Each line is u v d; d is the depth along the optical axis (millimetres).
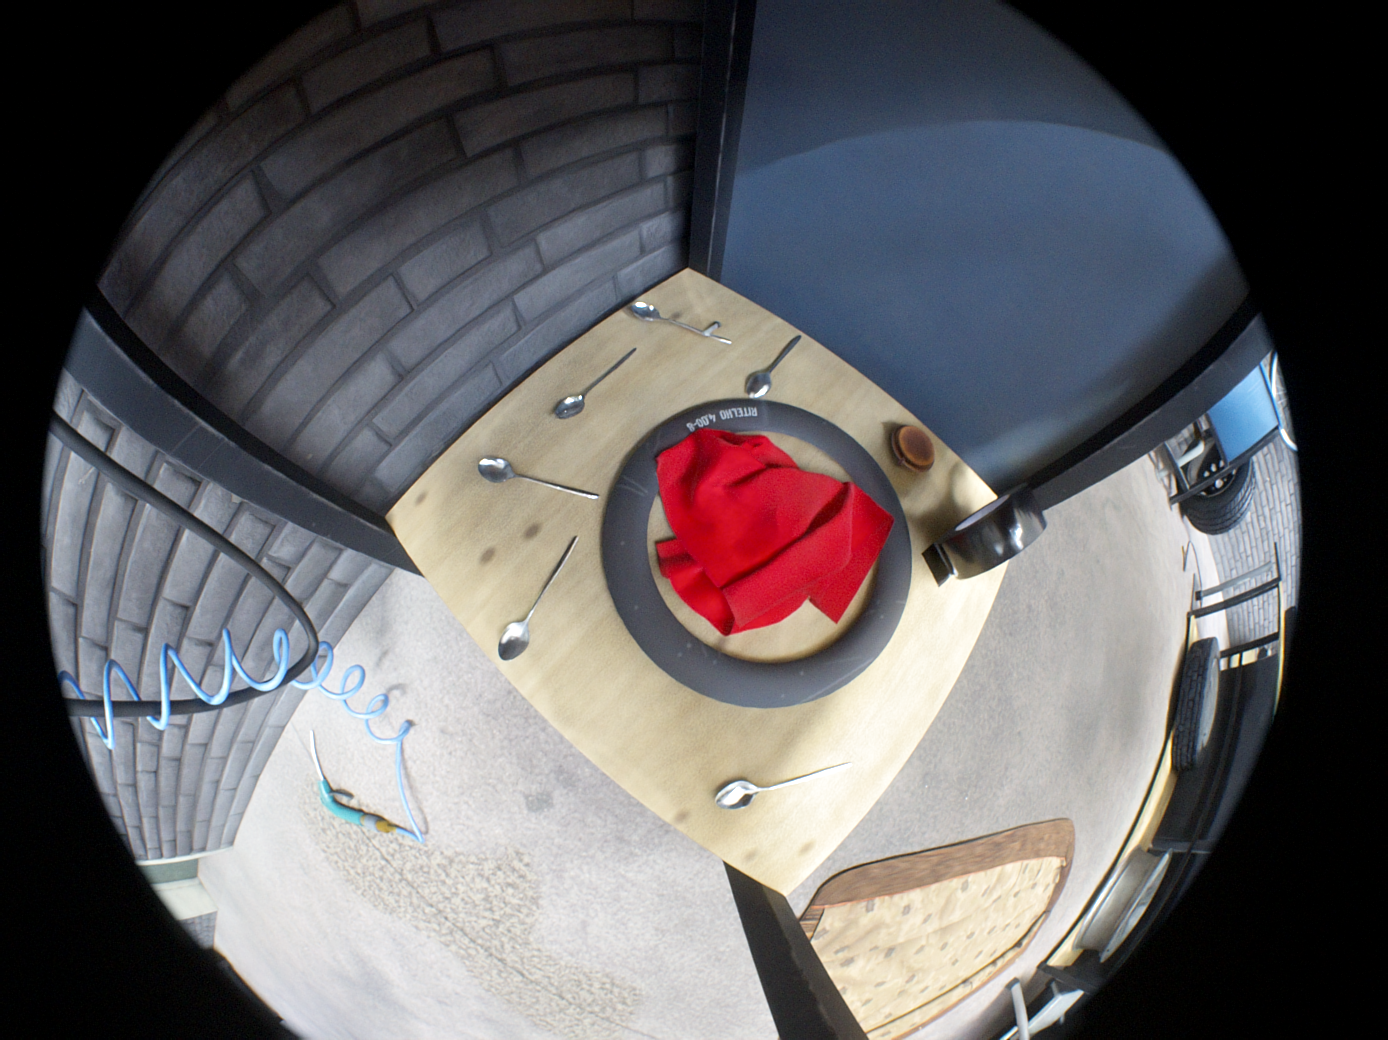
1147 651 471
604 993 310
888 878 377
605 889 394
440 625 507
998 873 342
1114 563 552
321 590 396
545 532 390
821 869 403
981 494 415
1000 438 389
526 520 393
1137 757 371
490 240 300
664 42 174
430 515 393
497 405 437
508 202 273
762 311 493
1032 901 289
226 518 212
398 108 109
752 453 374
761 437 379
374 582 494
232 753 287
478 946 329
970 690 484
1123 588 531
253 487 184
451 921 344
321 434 284
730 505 391
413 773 433
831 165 275
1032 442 347
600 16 114
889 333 418
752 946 197
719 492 392
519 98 173
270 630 328
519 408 435
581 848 416
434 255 261
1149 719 402
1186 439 607
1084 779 393
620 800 442
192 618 193
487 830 415
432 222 232
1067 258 161
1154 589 527
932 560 387
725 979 328
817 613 369
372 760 432
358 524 319
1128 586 532
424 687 478
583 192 325
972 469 465
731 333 476
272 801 361
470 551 382
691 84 252
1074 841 333
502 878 389
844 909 362
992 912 312
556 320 467
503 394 490
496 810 427
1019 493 274
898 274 340
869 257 350
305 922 243
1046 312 225
